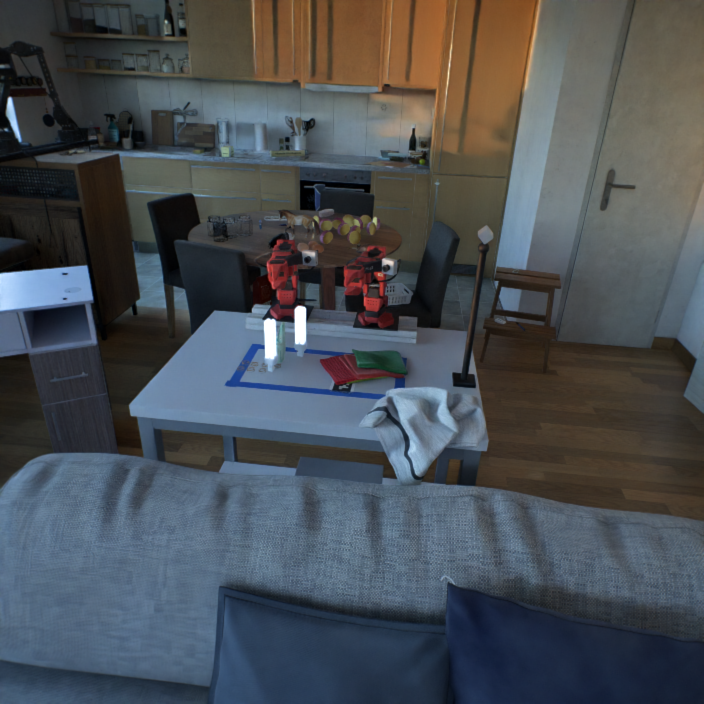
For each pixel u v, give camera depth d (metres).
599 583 0.968
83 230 3.110
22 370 3.054
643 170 3.152
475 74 4.064
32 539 1.042
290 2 4.205
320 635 0.914
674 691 0.803
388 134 4.869
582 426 2.779
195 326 2.663
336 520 1.042
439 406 1.275
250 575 1.009
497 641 0.856
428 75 4.323
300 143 4.863
